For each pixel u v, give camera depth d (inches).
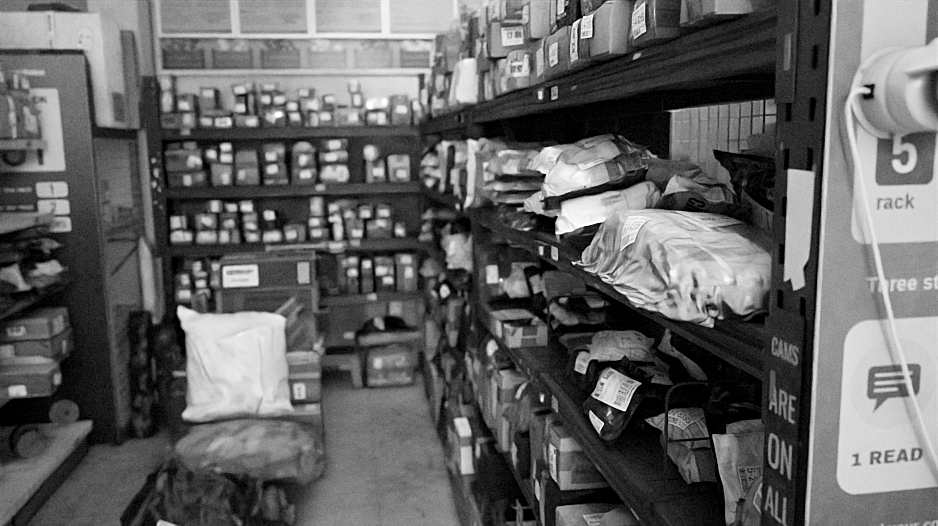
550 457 68.44
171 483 110.02
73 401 157.95
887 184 29.46
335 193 188.16
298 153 186.63
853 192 29.29
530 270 98.47
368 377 196.38
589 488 67.60
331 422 172.44
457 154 128.67
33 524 127.48
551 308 93.27
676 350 64.30
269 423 131.56
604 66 53.10
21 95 139.01
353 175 206.12
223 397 135.98
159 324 172.98
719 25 36.74
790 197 31.24
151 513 106.23
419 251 211.90
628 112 87.14
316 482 141.46
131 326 164.86
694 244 37.60
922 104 26.07
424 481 140.99
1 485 127.11
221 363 136.28
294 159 186.71
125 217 170.67
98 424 159.41
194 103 181.88
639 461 54.24
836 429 30.73
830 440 30.76
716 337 38.48
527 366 81.27
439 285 162.73
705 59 38.60
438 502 132.55
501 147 101.86
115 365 159.32
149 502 107.12
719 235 39.16
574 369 71.85
